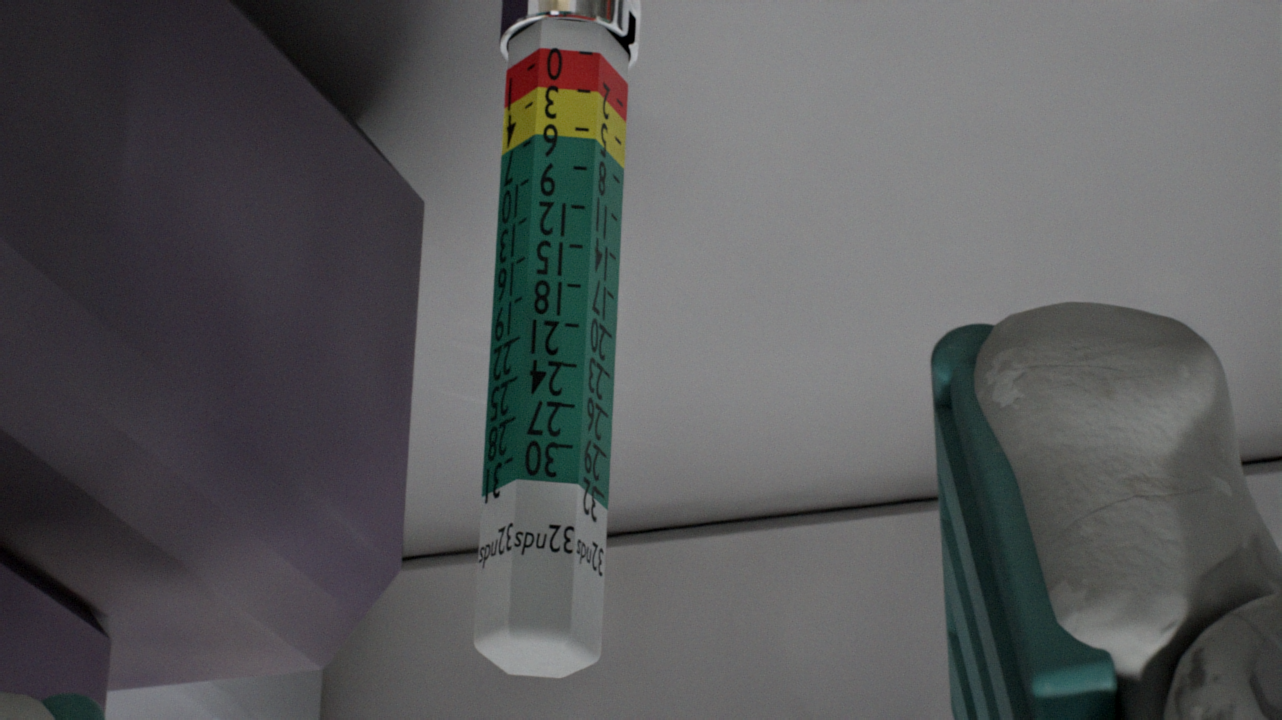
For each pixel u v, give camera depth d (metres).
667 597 0.478
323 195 0.363
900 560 0.466
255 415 0.346
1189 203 0.395
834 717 0.463
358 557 0.365
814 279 0.416
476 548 0.494
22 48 0.315
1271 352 0.427
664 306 0.425
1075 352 0.172
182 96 0.339
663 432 0.456
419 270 0.381
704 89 0.379
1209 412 0.170
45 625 0.348
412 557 0.498
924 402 0.444
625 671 0.477
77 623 0.353
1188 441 0.168
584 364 0.246
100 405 0.328
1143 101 0.376
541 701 0.480
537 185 0.249
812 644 0.467
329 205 0.364
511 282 0.249
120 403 0.330
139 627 0.363
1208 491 0.166
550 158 0.250
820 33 0.367
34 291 0.315
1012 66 0.371
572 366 0.246
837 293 0.419
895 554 0.467
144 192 0.331
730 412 0.450
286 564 0.358
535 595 0.241
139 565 0.349
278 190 0.355
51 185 0.317
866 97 0.379
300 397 0.355
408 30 0.372
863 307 0.422
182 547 0.346
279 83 0.357
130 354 0.327
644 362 0.439
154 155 0.334
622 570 0.482
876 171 0.393
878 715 0.461
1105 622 0.158
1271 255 0.405
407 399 0.376
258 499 0.350
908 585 0.465
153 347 0.331
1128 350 0.173
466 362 0.441
